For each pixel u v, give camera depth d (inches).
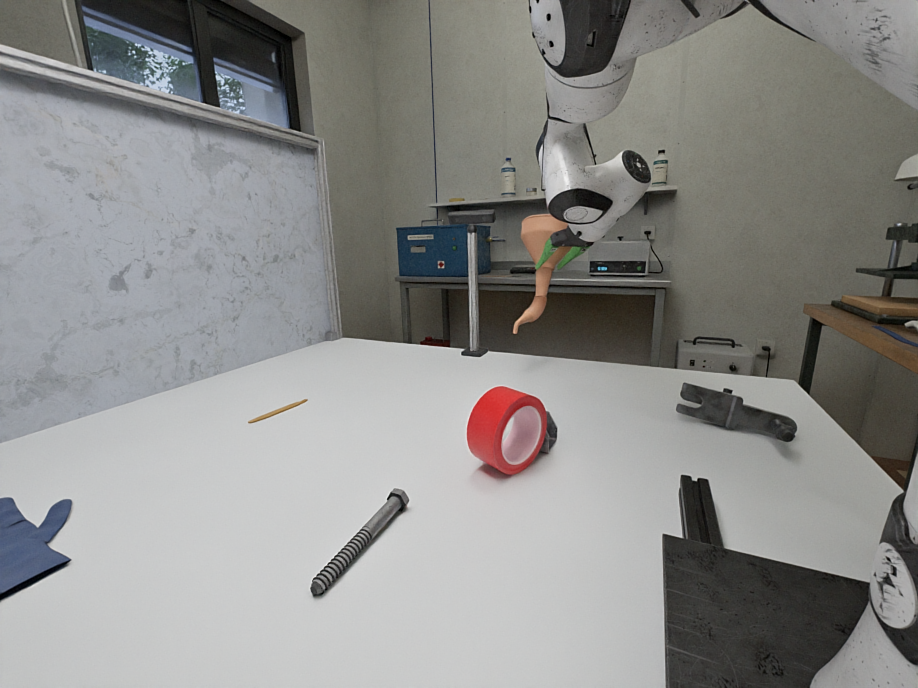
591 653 11.94
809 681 9.64
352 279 109.88
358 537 16.15
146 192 32.92
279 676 11.48
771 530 16.74
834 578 12.57
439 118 105.58
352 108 104.55
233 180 39.75
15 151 25.79
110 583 14.83
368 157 111.70
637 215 90.17
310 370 40.42
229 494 20.22
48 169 27.34
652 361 74.17
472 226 41.34
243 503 19.47
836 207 74.93
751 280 83.42
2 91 25.01
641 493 19.50
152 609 13.72
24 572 14.87
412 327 124.25
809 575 12.73
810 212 76.79
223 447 25.06
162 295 34.65
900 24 5.53
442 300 114.23
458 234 85.54
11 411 26.56
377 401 31.94
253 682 11.33
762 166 78.48
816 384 82.35
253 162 41.58
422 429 26.91
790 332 82.40
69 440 26.39
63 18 53.53
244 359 42.39
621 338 97.60
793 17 8.05
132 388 33.07
